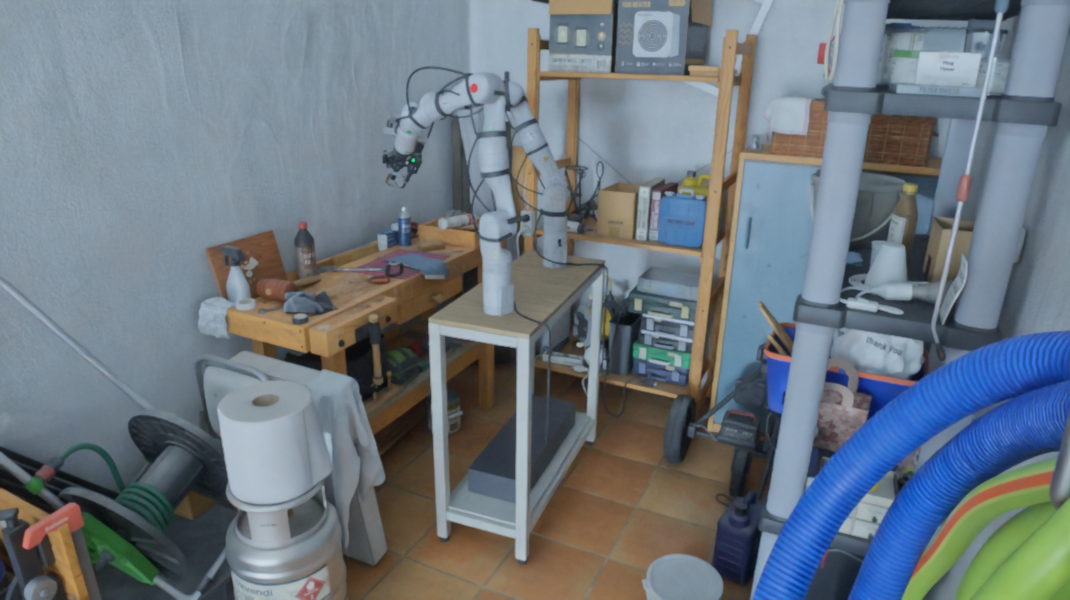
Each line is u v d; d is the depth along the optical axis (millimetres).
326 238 2840
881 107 1274
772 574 701
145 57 1987
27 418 1840
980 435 582
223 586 1877
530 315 2194
